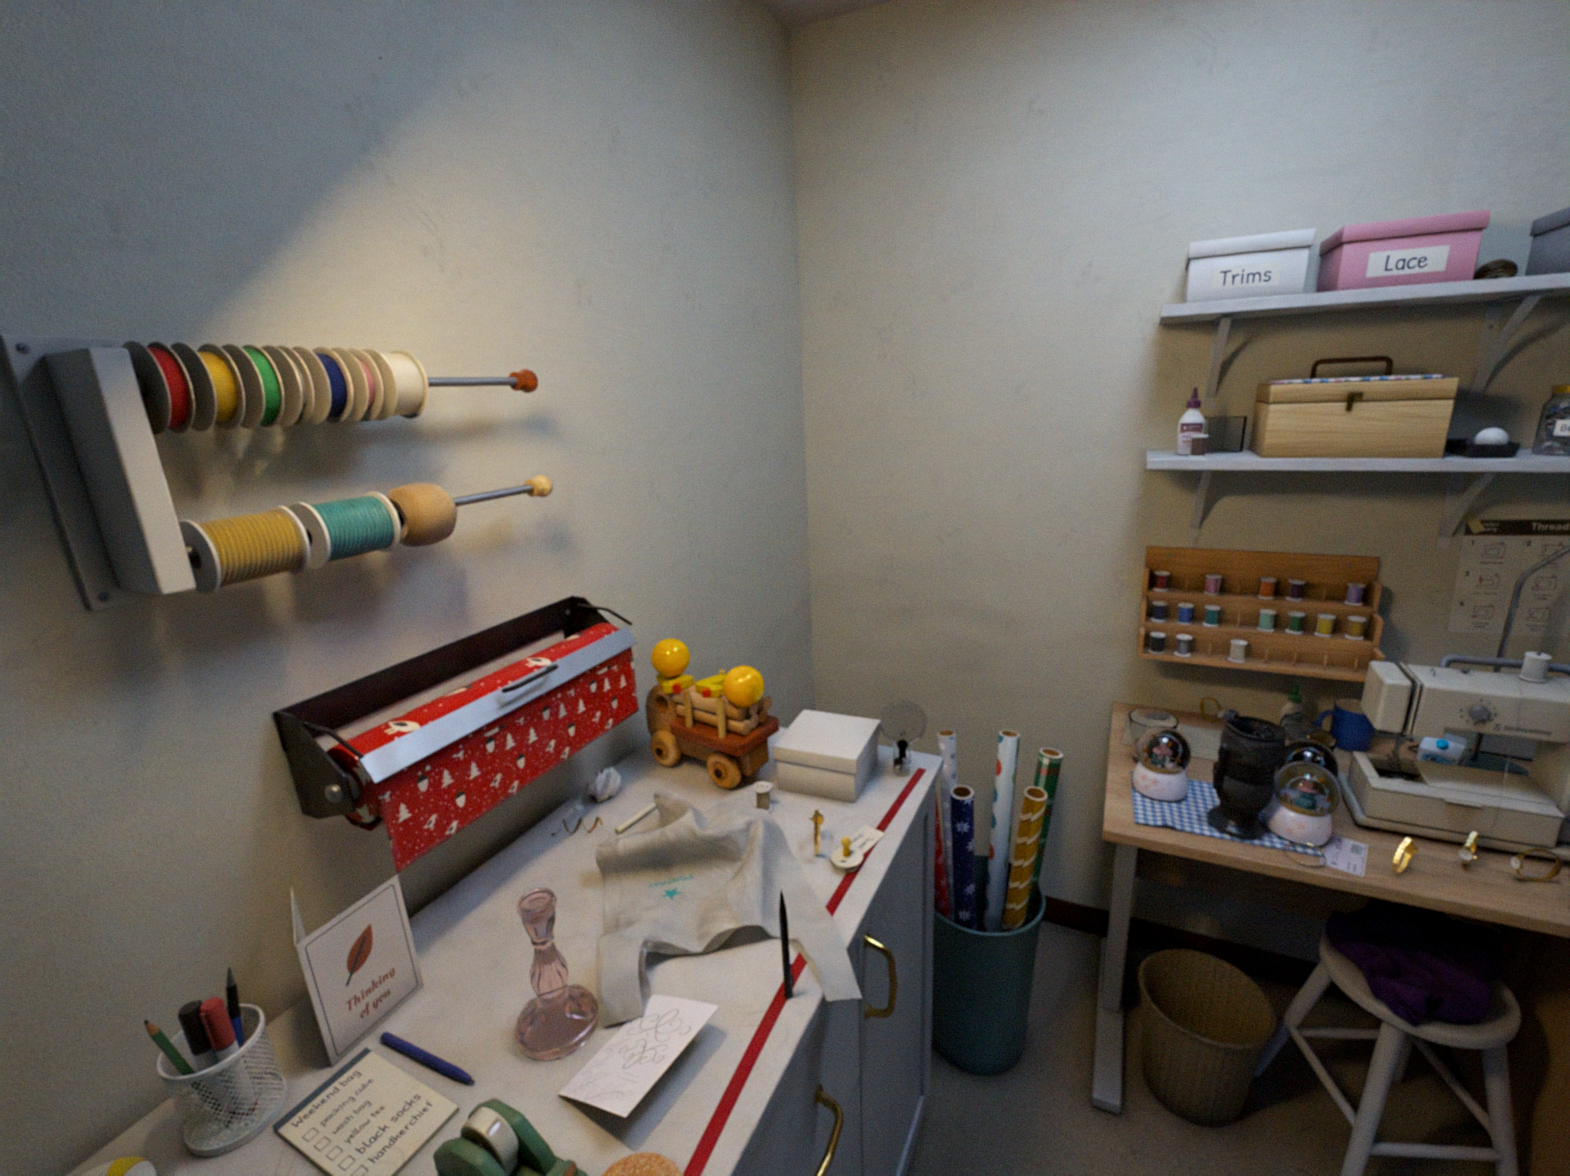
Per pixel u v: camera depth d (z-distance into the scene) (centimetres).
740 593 176.0
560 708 102.6
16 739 60.8
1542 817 115.4
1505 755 148.8
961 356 178.2
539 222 108.4
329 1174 63.5
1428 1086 156.8
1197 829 129.8
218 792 75.3
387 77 85.2
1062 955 197.7
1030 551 184.0
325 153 79.6
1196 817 133.6
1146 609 170.0
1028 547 183.9
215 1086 64.2
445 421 96.5
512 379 96.9
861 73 170.3
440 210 93.1
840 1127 80.9
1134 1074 163.0
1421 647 153.3
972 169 165.7
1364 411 129.8
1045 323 167.9
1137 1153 146.3
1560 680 119.3
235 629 75.5
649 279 133.6
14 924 61.6
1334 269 129.6
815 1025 82.6
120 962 68.7
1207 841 126.8
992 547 188.0
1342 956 137.6
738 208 160.1
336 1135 66.5
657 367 138.1
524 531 110.9
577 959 87.2
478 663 104.5
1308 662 153.9
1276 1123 150.7
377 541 79.1
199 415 64.7
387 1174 62.9
